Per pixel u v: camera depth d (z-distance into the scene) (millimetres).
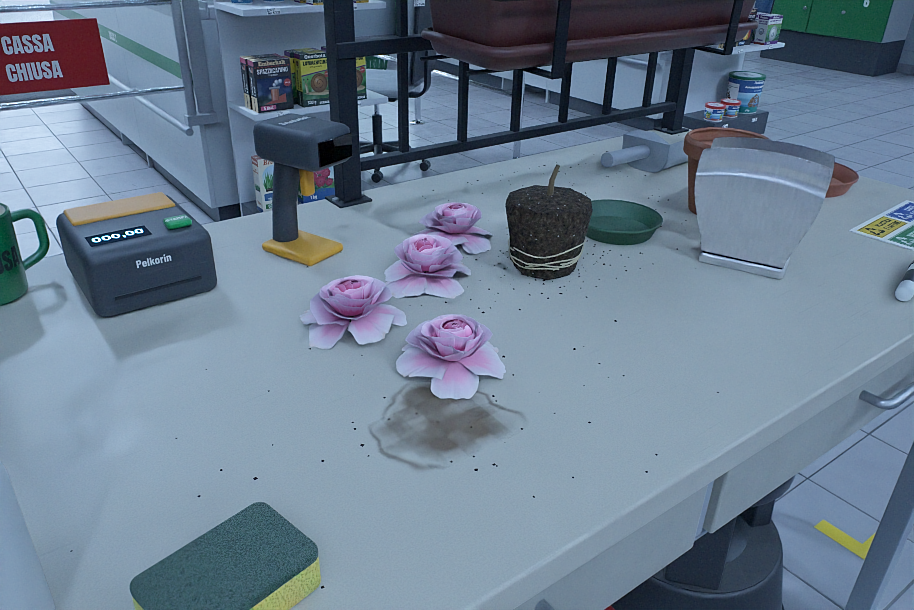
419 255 811
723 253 886
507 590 466
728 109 4362
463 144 1140
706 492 698
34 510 512
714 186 856
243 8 2435
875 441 1899
